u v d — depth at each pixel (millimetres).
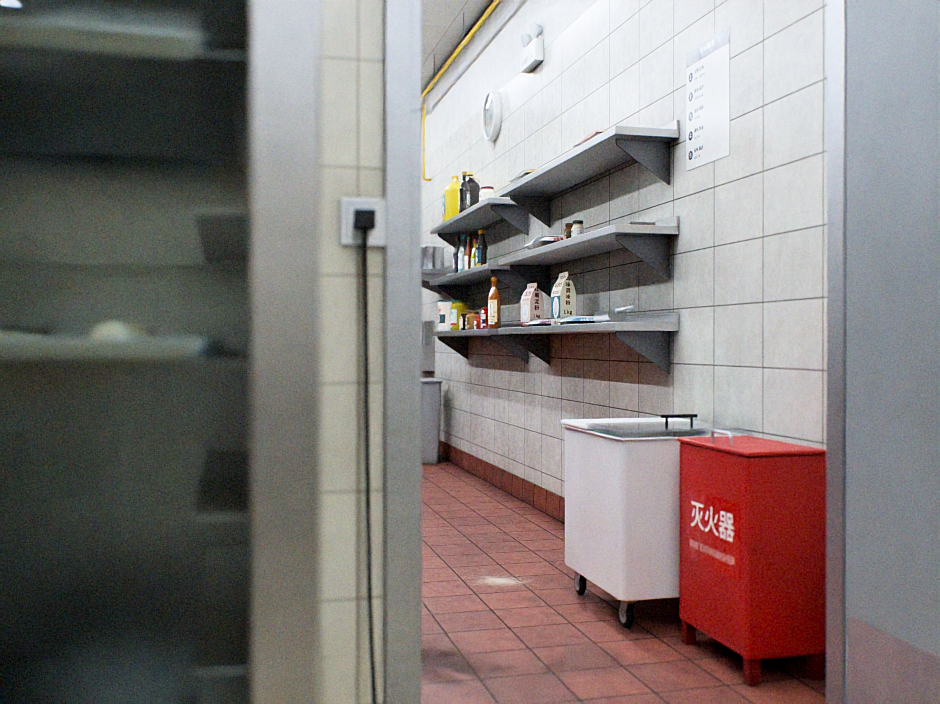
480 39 6104
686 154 3347
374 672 1671
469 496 5345
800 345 2682
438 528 4423
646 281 3673
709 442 2607
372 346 1747
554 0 4713
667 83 3496
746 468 2392
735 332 3027
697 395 3273
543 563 3723
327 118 1725
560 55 4628
